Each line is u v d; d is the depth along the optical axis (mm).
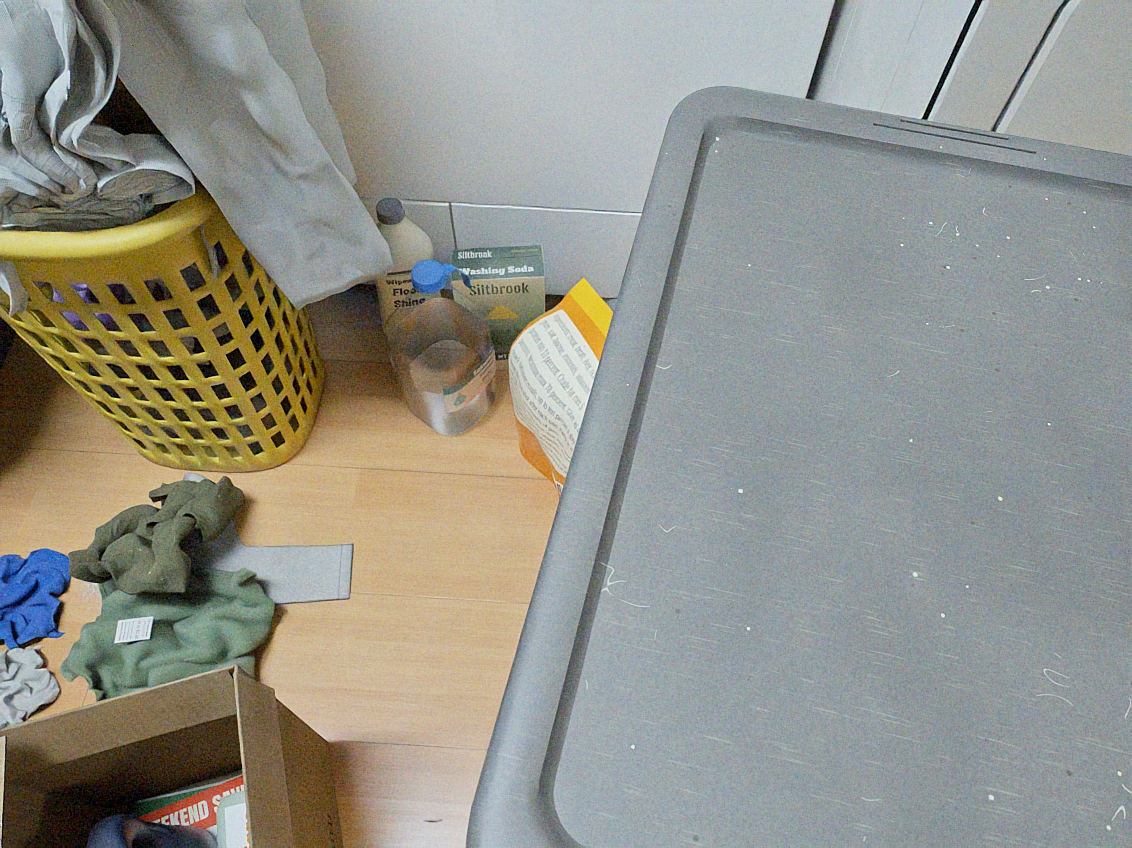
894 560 333
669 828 282
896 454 358
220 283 930
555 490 1257
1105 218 432
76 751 774
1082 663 313
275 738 780
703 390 373
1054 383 378
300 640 1134
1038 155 442
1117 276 412
